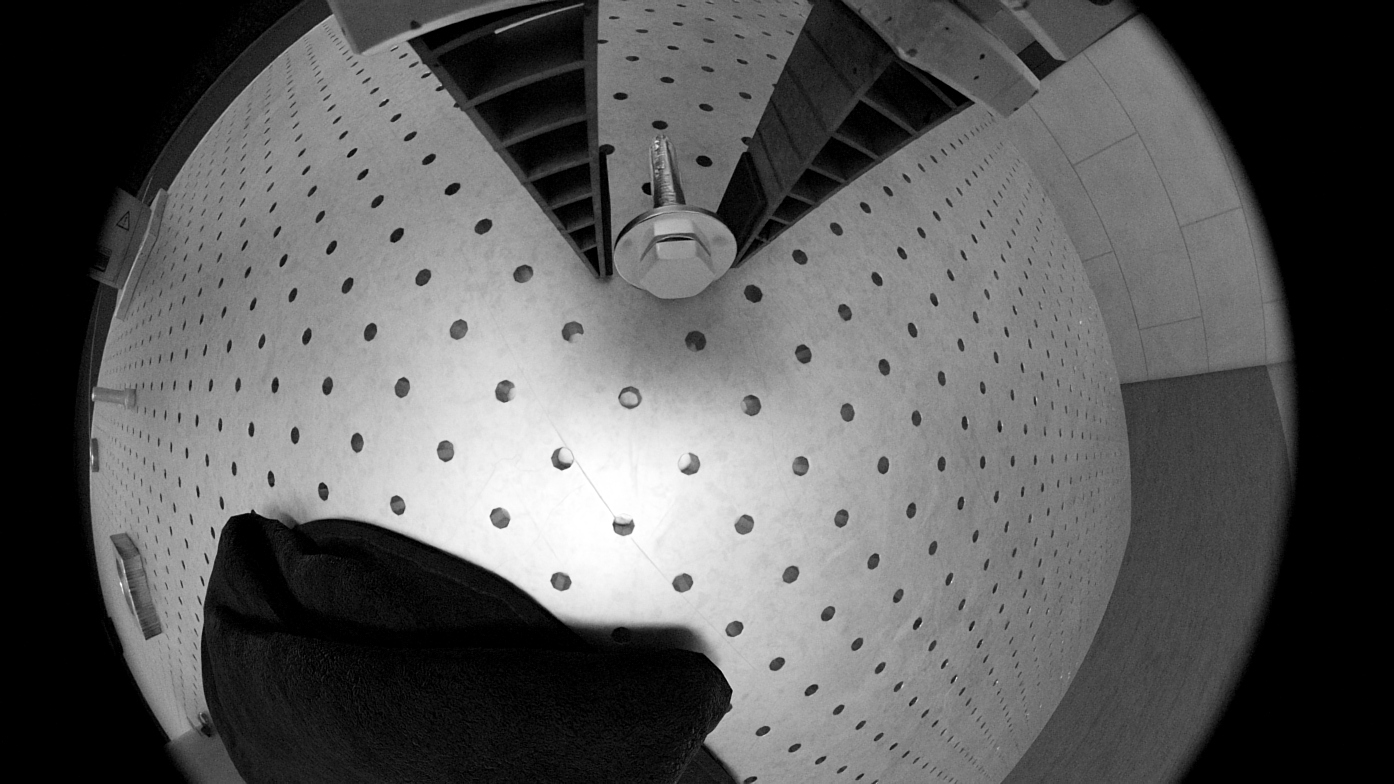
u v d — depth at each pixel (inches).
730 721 3.85
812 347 4.28
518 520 3.51
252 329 2.58
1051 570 5.83
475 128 3.50
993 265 5.48
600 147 3.91
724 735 3.82
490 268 3.55
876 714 4.37
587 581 3.62
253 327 2.59
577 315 3.74
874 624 4.35
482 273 3.53
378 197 3.20
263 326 2.66
